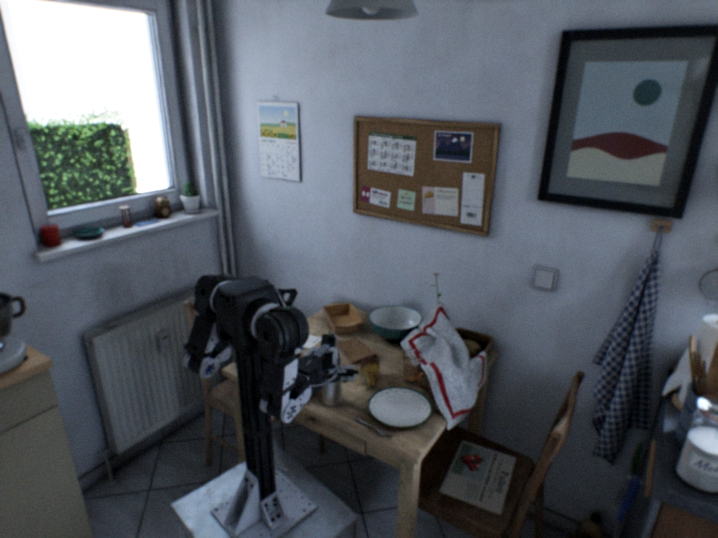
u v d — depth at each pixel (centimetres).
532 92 154.4
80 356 200.2
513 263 175.3
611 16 136.9
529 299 176.0
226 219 246.8
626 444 172.2
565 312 170.1
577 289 165.4
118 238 197.2
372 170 195.3
